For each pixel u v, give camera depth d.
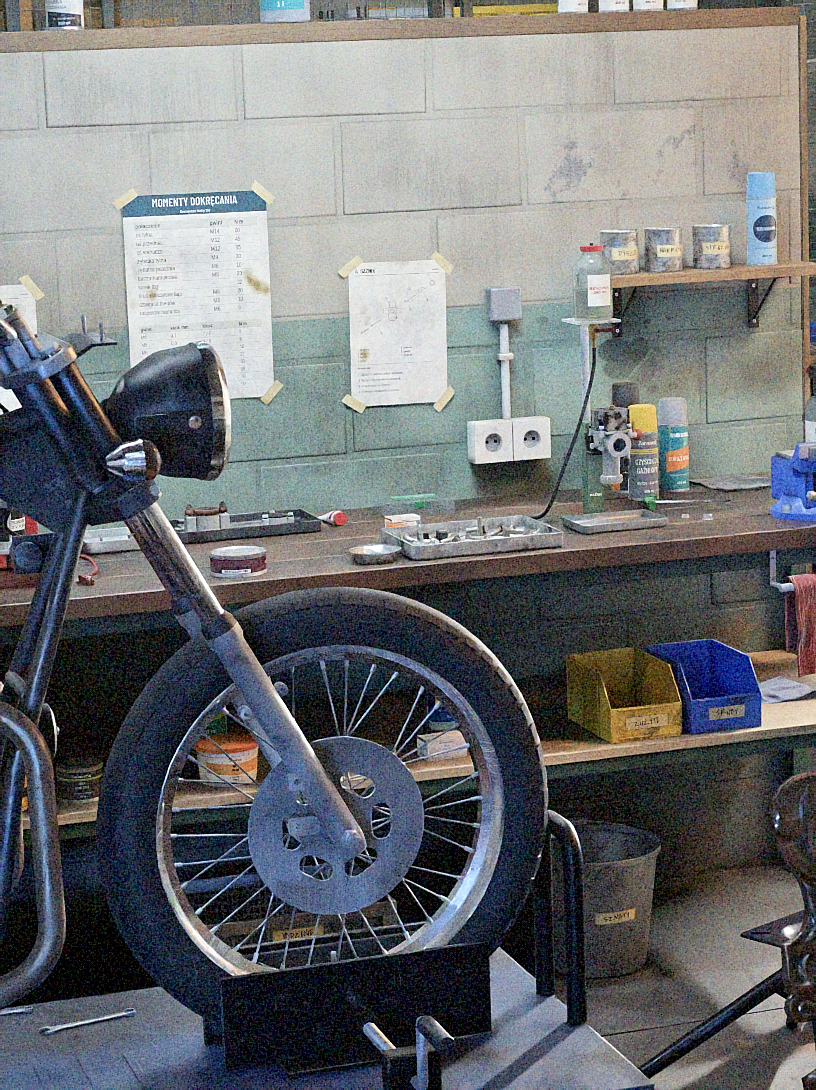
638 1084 3.372
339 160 5.431
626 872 5.243
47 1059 3.537
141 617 4.784
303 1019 3.482
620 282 5.488
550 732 5.243
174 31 5.283
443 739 5.065
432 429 5.583
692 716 5.183
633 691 5.388
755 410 5.806
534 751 3.549
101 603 4.721
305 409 5.490
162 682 3.388
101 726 5.432
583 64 5.559
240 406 5.446
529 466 5.664
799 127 5.732
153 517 3.271
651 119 5.625
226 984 3.441
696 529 5.148
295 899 3.466
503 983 3.762
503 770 3.541
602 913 5.254
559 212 5.595
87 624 4.755
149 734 3.377
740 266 5.640
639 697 5.370
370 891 3.497
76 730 5.407
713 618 5.853
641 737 5.156
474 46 5.480
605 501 5.517
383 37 5.416
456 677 3.494
